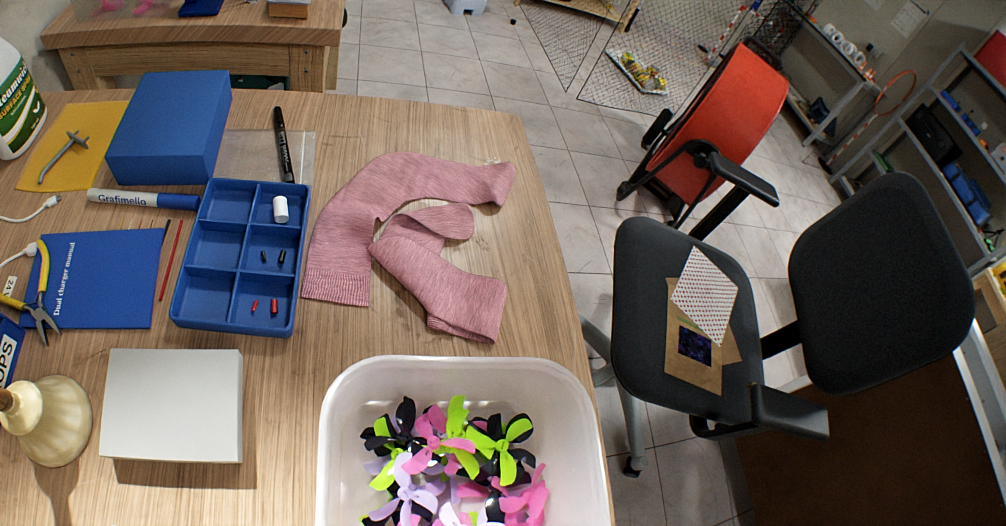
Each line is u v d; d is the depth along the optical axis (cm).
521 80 196.1
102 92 49.1
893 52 169.7
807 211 193.5
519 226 46.6
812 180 218.0
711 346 74.3
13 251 34.7
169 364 30.2
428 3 228.7
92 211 39.0
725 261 89.1
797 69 271.5
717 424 110.3
